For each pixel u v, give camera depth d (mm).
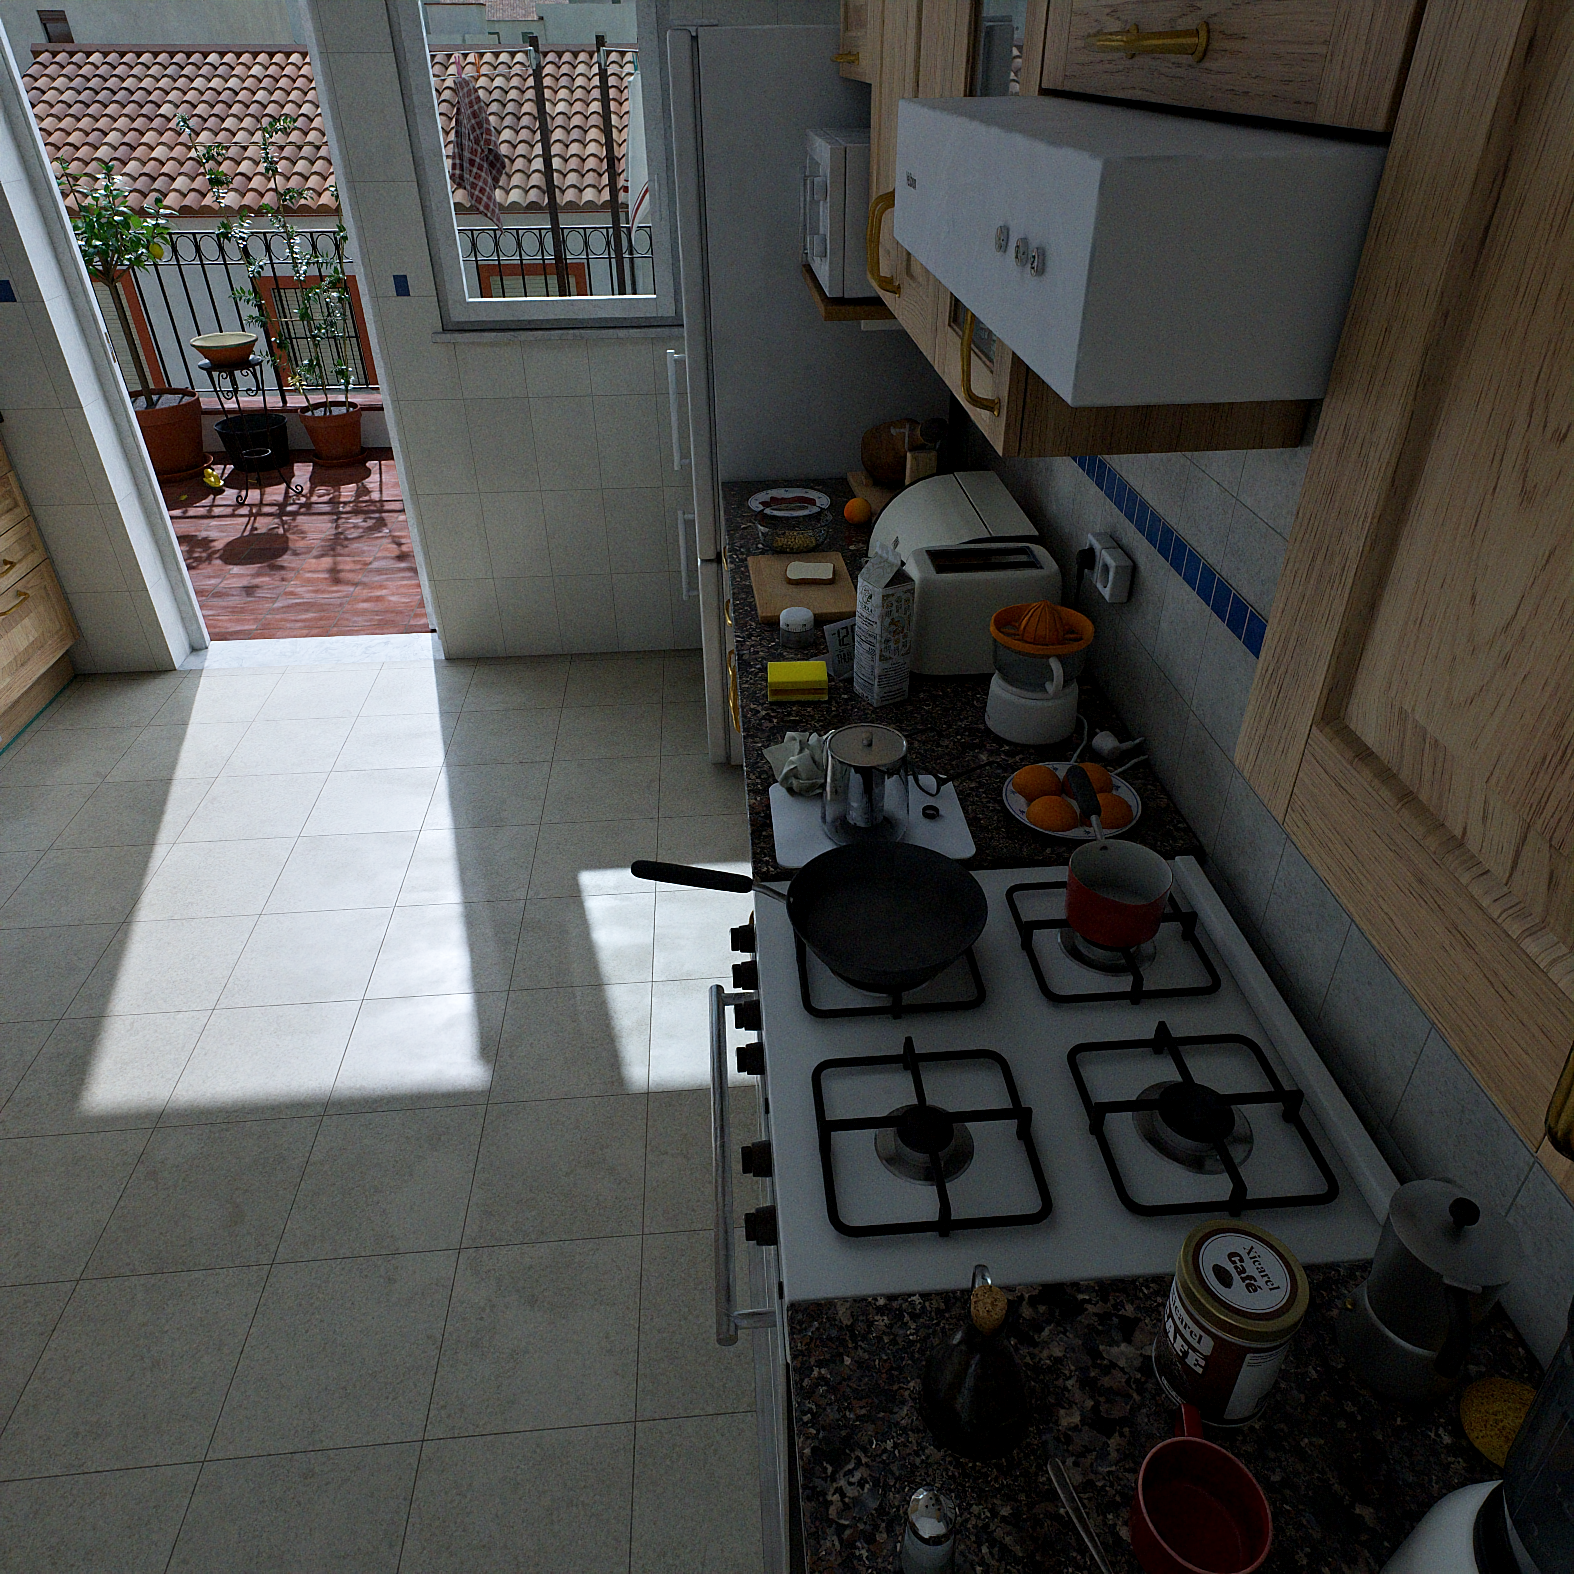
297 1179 2166
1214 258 546
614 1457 1737
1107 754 1711
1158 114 770
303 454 5981
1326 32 566
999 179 696
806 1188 1100
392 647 4066
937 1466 876
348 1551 1637
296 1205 2117
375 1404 1809
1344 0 549
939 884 1403
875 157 1960
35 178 3240
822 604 2164
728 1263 1180
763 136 2437
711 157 2451
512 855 3018
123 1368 1865
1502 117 449
